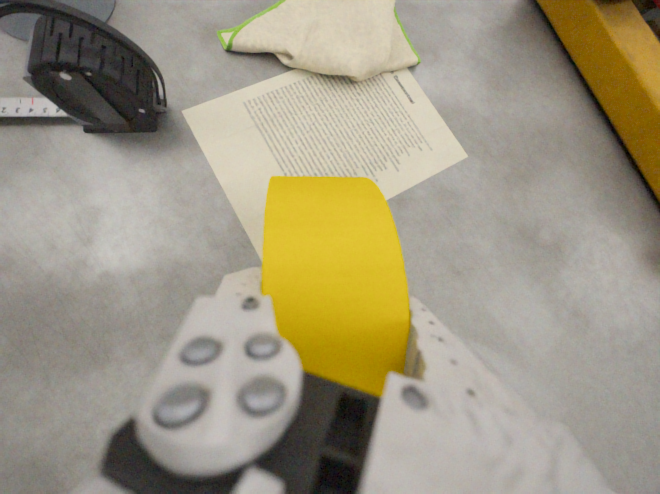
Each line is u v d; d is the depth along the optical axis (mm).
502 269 234
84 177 206
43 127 211
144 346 186
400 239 228
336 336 77
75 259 193
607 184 269
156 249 201
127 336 186
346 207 94
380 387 82
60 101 180
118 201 205
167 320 192
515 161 261
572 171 267
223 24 253
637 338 236
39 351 178
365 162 240
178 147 221
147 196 209
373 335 79
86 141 213
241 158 226
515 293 230
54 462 166
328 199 96
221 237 209
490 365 214
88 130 211
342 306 78
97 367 180
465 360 61
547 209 254
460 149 256
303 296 77
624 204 267
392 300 80
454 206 242
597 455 209
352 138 244
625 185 272
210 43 247
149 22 244
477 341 217
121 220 203
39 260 190
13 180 199
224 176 220
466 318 220
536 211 252
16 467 163
